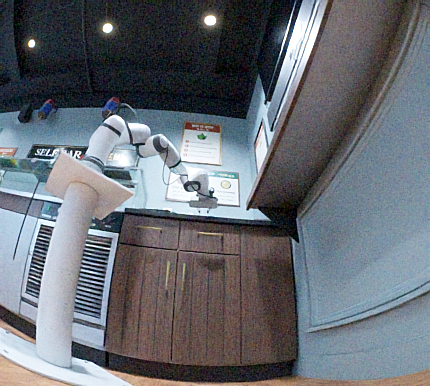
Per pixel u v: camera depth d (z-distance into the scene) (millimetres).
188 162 2503
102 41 2607
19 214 1110
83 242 802
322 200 1037
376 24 490
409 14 382
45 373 316
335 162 962
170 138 2671
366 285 647
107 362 987
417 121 483
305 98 768
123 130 1100
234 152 2681
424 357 256
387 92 599
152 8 2312
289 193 1211
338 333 716
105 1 2106
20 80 2576
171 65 2949
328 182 981
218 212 2219
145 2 2227
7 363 211
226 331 992
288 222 1272
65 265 688
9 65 2300
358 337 595
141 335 918
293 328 1027
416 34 383
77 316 895
